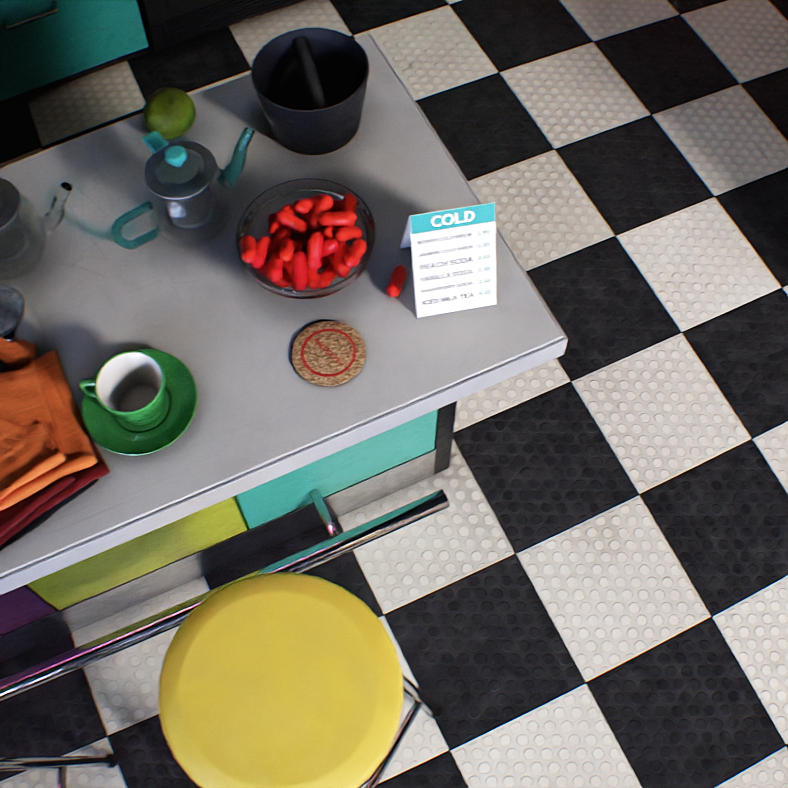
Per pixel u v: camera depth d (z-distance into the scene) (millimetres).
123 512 1117
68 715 1893
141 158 1345
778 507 2091
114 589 1873
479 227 1157
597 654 1954
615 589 2014
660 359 2251
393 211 1303
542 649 1959
